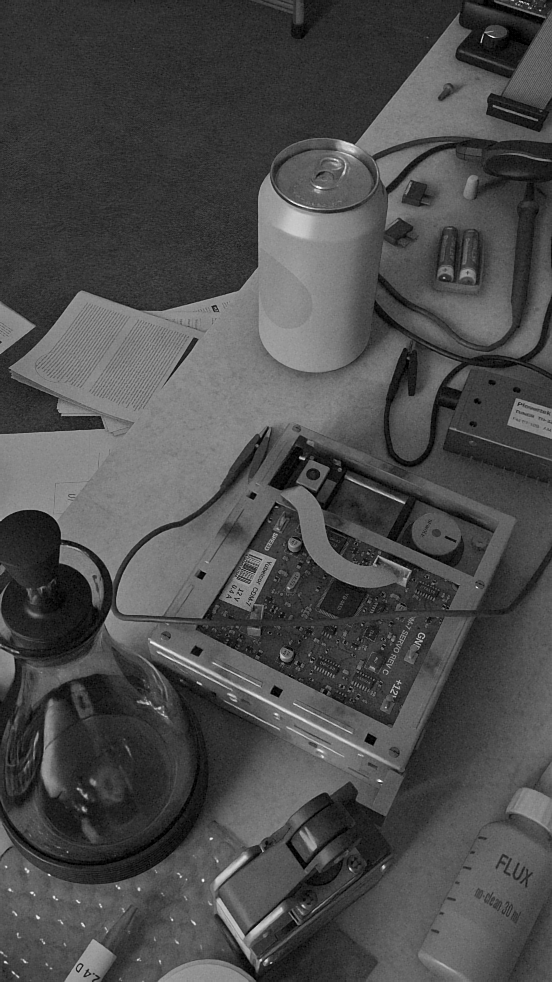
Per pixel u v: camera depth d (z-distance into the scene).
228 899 0.314
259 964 0.344
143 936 0.396
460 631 0.431
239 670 0.420
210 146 1.815
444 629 0.432
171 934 0.396
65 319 1.558
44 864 0.390
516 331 0.581
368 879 0.367
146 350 1.523
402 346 0.574
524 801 0.405
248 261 1.649
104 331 1.544
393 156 0.670
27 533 0.270
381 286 0.601
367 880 0.367
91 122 1.851
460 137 0.670
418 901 0.405
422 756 0.439
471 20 0.746
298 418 0.544
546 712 0.451
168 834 0.394
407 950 0.394
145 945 0.394
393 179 0.656
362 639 0.431
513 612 0.479
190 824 0.409
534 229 0.631
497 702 0.453
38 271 1.631
